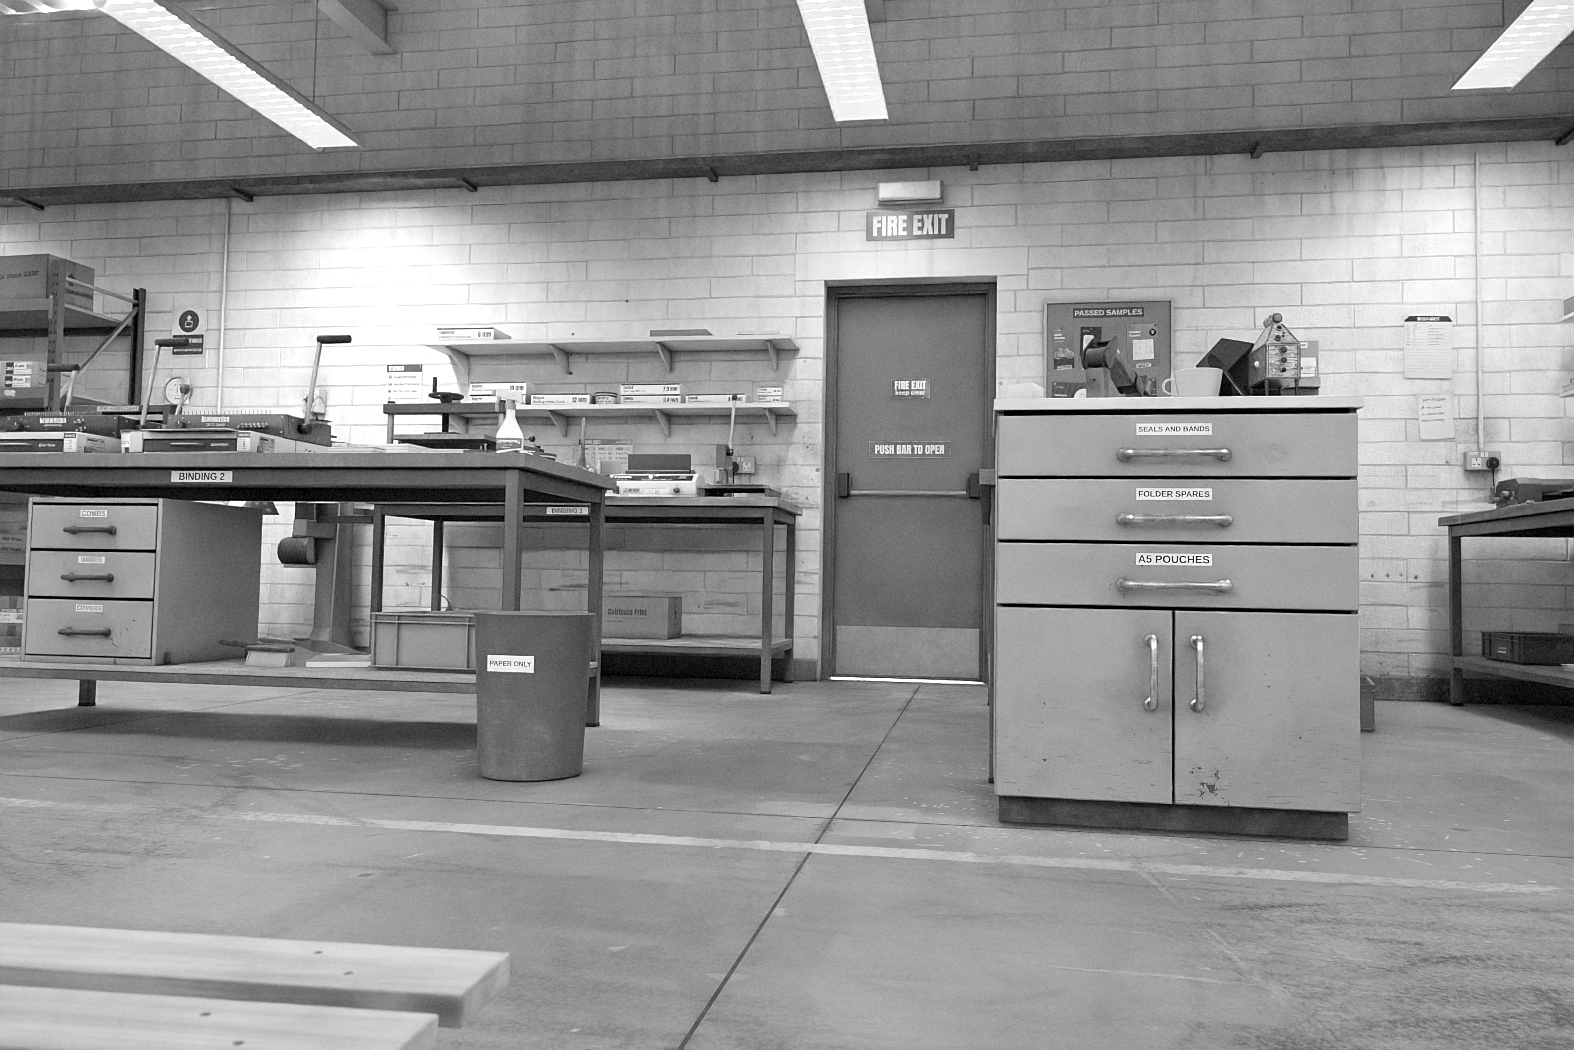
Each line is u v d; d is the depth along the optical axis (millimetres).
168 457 3359
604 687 5263
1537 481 4645
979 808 2568
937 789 2796
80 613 3430
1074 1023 1314
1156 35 5653
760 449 5879
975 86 5791
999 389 5690
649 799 2605
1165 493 2356
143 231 6556
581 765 2925
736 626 5851
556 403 5825
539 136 6176
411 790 2663
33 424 3707
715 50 6035
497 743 2805
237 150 6481
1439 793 2865
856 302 6007
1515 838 2352
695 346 5831
